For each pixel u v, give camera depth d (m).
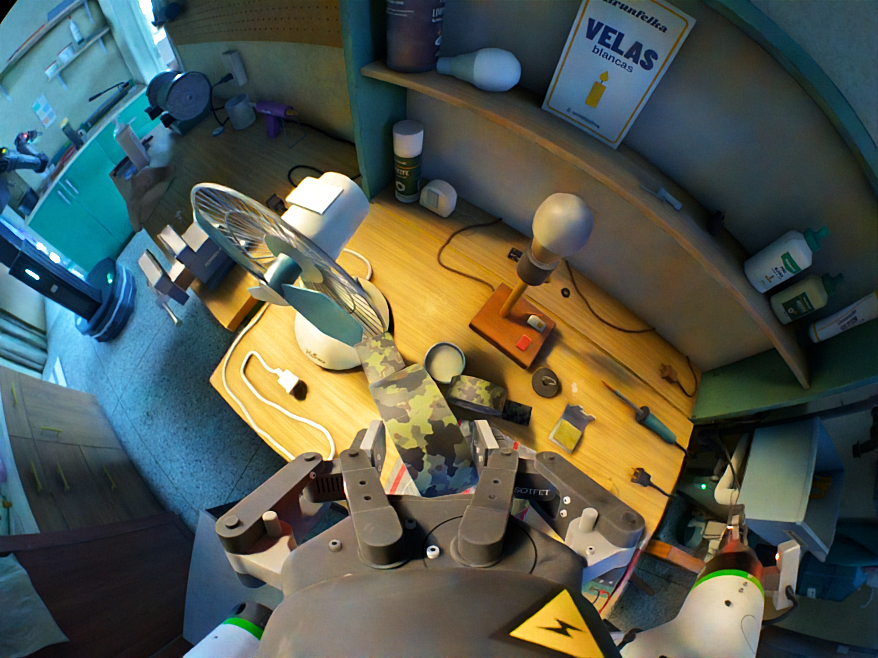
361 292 0.217
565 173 0.411
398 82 0.303
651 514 0.444
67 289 0.691
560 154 0.289
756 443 0.447
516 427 0.468
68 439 0.571
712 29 0.123
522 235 0.582
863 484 0.275
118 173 0.510
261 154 0.582
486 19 0.252
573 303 0.549
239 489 1.082
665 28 0.143
